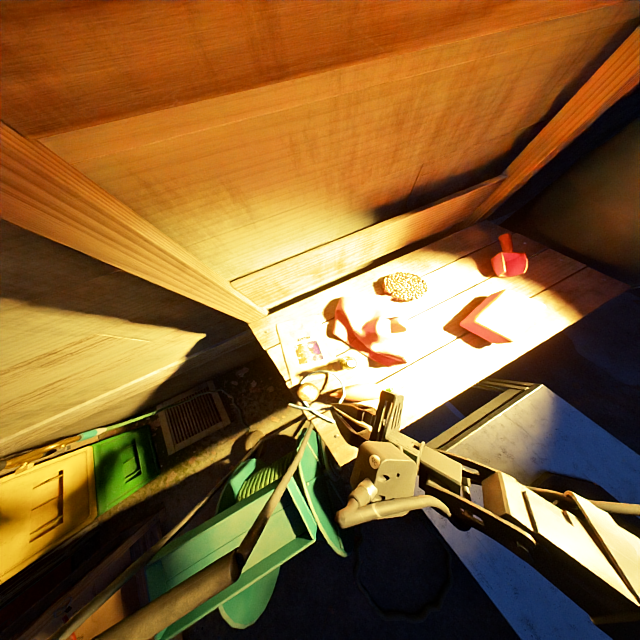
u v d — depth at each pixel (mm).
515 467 325
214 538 372
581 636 241
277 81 123
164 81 103
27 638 473
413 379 341
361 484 111
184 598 191
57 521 650
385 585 717
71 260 205
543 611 252
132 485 819
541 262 448
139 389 679
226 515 372
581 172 428
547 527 111
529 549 108
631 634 86
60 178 103
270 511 283
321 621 687
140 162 164
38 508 636
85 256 208
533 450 334
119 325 343
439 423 763
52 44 82
